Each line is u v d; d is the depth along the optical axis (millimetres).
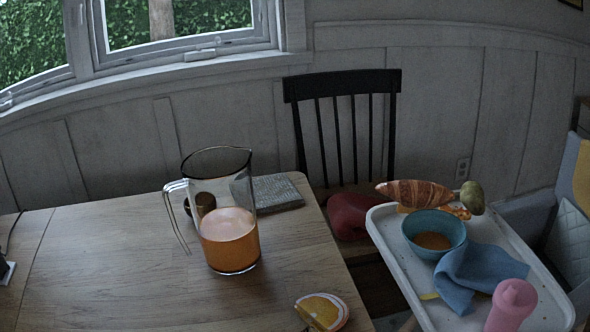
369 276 1643
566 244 748
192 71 1199
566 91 1640
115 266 691
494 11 1342
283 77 1270
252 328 566
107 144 1291
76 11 1076
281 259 706
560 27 1434
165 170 1397
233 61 1214
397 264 632
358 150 1536
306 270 677
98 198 1386
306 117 1417
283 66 1287
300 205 856
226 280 661
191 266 695
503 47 1424
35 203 1320
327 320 534
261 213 832
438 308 557
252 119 1376
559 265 778
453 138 1611
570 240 731
